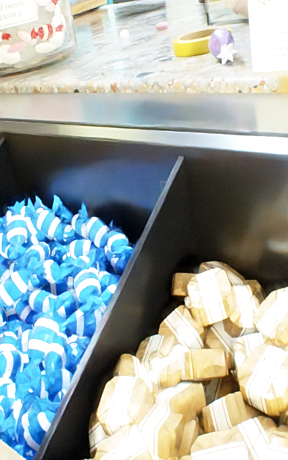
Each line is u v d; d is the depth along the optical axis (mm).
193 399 272
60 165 428
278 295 293
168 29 683
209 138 324
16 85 571
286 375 244
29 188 474
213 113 353
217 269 311
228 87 393
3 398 313
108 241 378
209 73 419
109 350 299
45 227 430
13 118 465
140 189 376
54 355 314
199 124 338
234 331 301
